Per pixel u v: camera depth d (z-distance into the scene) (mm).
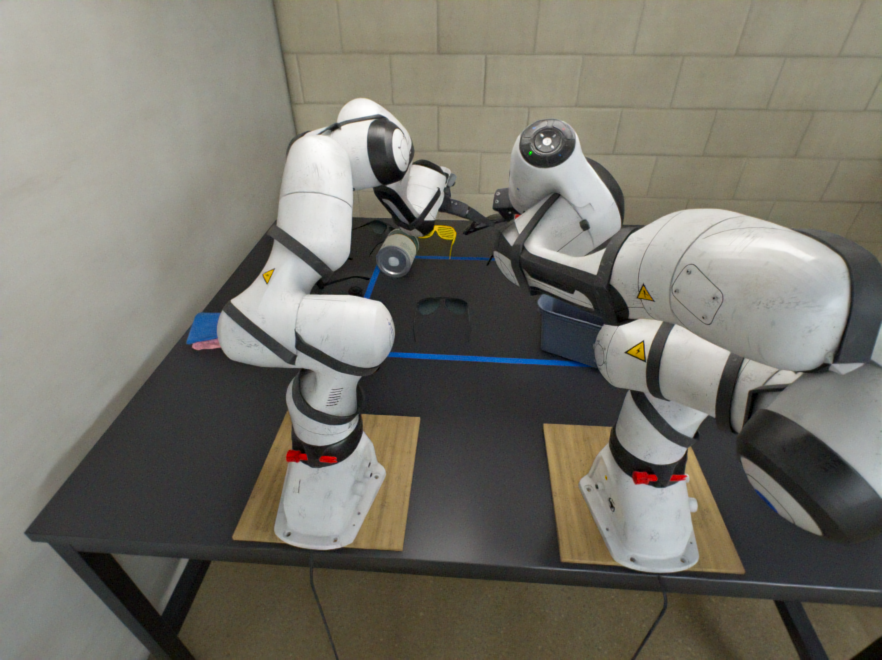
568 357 1168
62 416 1003
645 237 452
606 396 1074
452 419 1021
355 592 1449
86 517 841
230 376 1129
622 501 774
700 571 764
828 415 329
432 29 1971
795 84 2003
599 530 810
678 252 410
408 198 1166
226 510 852
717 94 2044
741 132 2128
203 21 1465
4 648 893
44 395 958
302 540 789
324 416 737
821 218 2336
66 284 1001
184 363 1166
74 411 1034
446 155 2274
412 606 1417
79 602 1067
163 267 1317
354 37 2006
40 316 943
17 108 879
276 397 1074
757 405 480
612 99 2082
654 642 1341
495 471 916
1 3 842
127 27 1148
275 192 2052
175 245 1367
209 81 1510
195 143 1447
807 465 322
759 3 1848
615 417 1024
